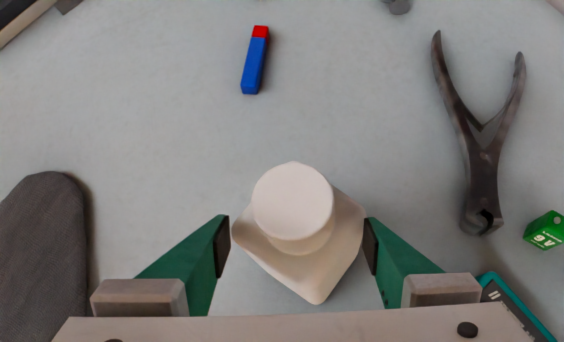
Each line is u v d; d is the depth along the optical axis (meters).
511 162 0.363
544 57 0.417
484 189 0.323
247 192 0.278
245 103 0.294
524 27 0.421
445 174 0.337
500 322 0.115
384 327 0.102
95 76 0.253
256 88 0.291
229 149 0.280
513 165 0.363
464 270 0.319
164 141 0.264
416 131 0.338
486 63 0.386
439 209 0.326
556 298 0.341
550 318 0.334
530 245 0.346
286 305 0.267
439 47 0.348
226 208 0.269
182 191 0.261
